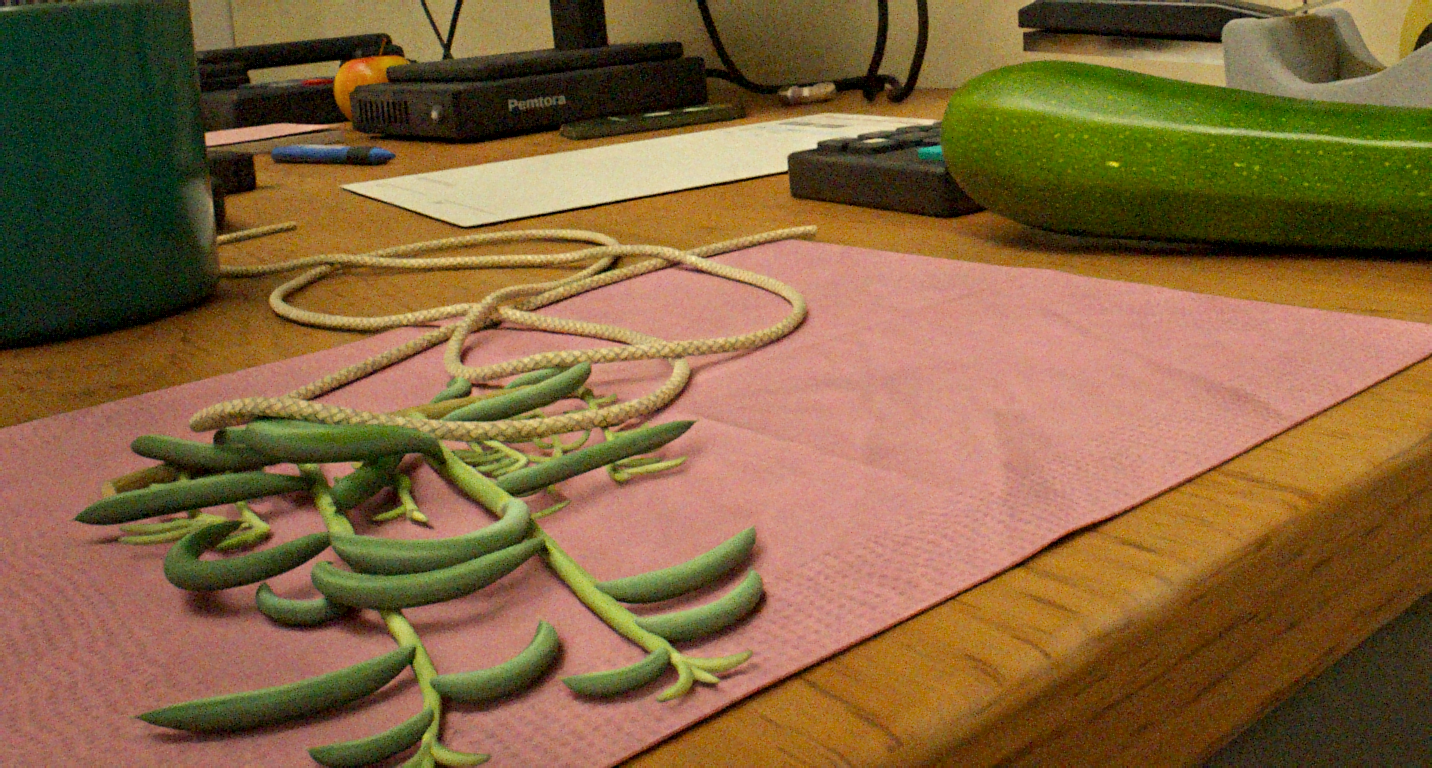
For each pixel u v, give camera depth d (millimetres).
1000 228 450
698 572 190
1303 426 242
